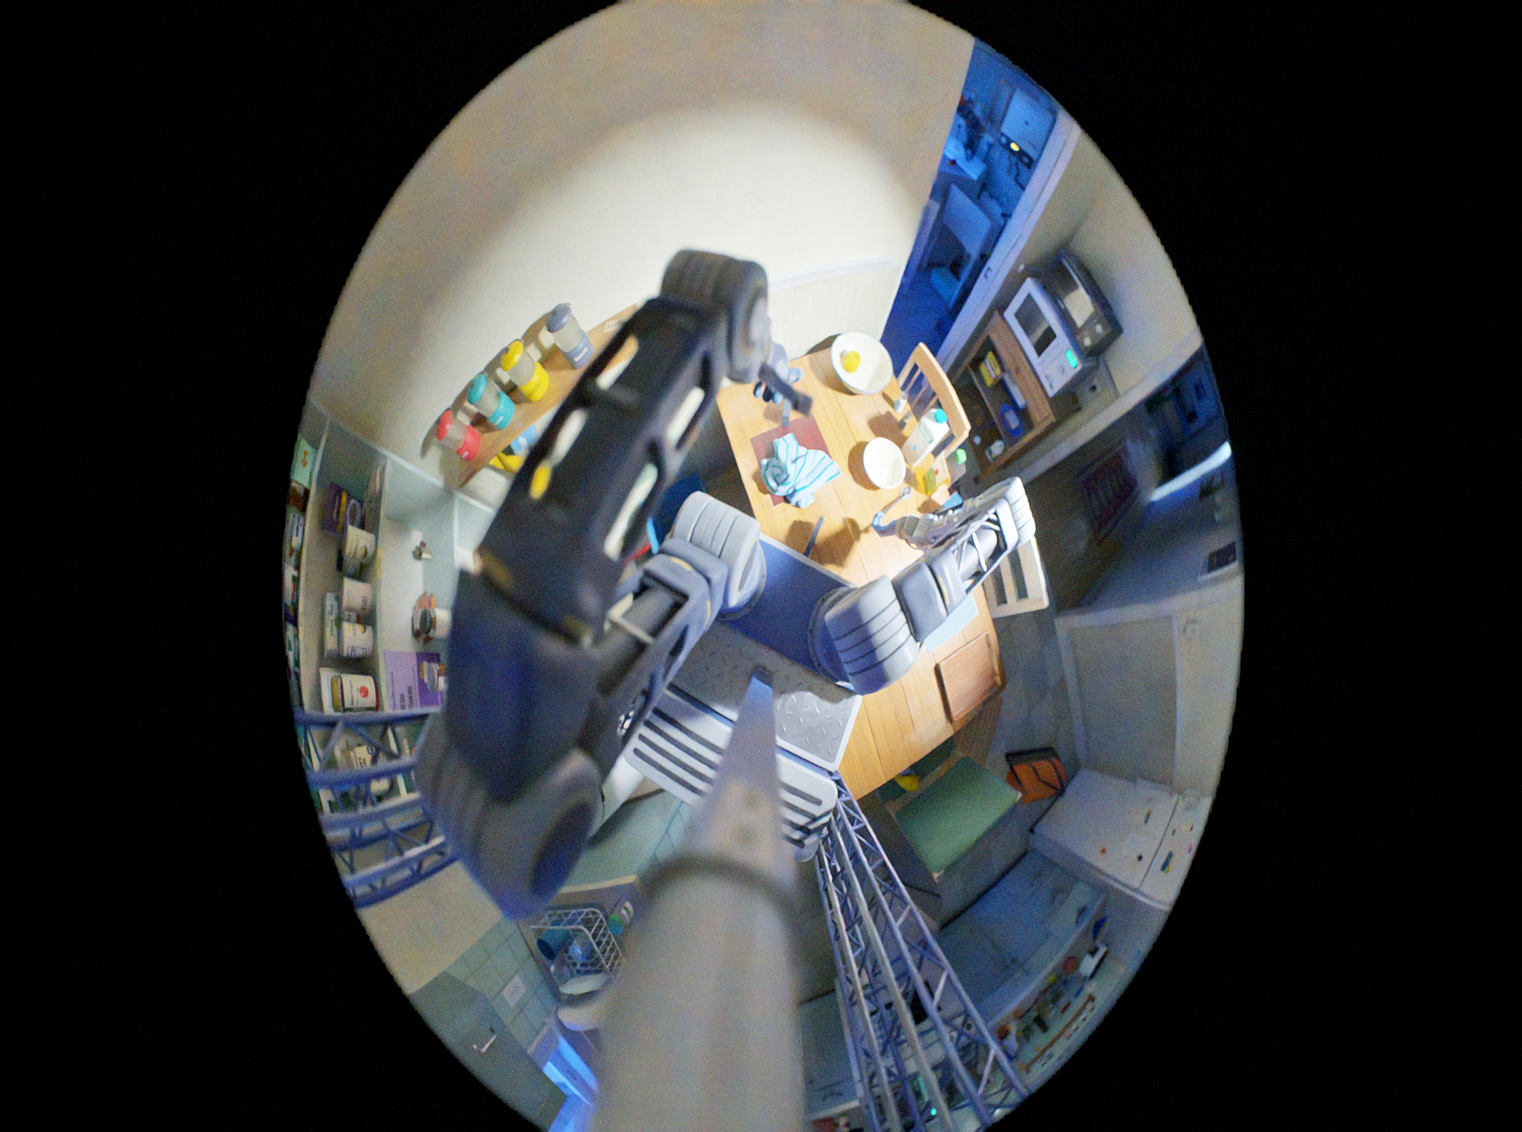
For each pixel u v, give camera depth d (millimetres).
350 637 270
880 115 360
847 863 381
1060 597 1727
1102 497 1831
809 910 1511
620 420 134
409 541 655
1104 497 1831
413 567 665
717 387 188
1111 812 926
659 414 134
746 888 58
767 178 503
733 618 579
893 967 766
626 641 232
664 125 317
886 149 453
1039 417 1132
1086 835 995
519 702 95
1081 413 1074
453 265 284
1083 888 805
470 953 368
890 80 260
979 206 1417
